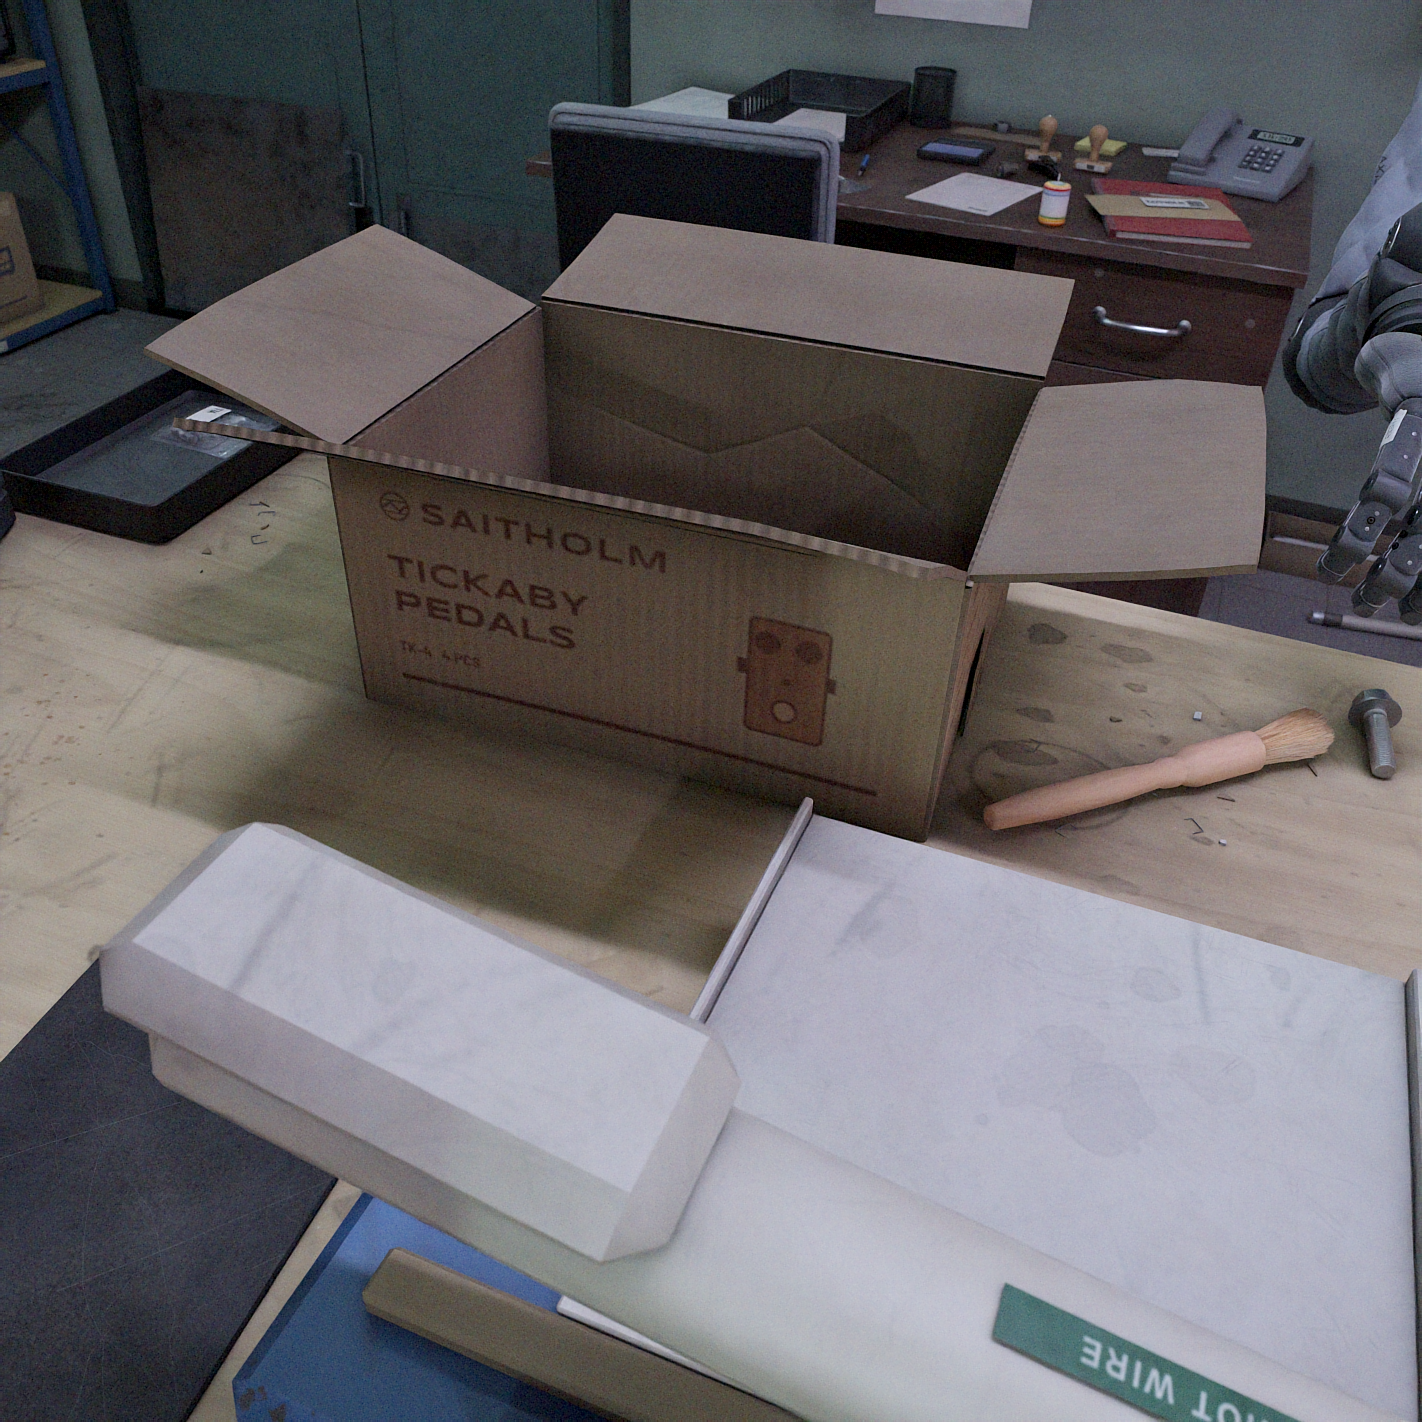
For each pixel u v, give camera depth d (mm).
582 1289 257
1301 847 614
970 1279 256
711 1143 263
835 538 790
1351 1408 255
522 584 607
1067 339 1987
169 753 645
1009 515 567
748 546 551
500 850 596
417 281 739
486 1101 250
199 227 3344
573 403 802
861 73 2504
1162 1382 246
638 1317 255
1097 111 2383
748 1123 279
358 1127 250
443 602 630
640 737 637
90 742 650
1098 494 567
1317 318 955
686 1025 273
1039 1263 266
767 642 577
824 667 573
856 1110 403
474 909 565
